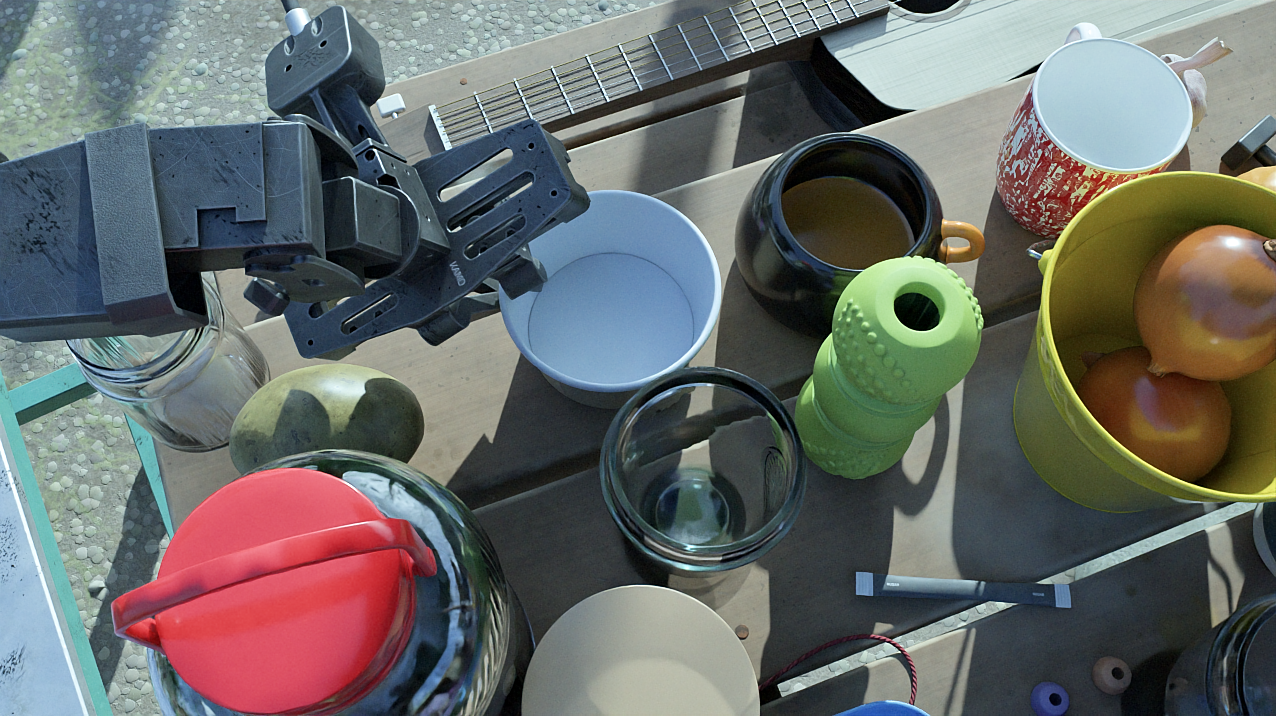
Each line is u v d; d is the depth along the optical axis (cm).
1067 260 56.0
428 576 39.2
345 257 46.0
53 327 39.5
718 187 68.5
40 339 41.5
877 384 48.1
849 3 98.1
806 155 62.2
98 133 39.6
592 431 62.8
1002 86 71.4
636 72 95.5
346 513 37.4
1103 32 98.6
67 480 137.6
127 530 135.4
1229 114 70.8
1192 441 55.6
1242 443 58.7
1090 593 59.6
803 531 60.8
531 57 108.0
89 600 132.3
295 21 52.3
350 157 46.0
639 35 109.0
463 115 93.8
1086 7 99.6
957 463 62.2
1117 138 66.8
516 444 62.5
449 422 62.9
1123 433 56.7
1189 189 54.5
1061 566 60.3
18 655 68.2
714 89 106.8
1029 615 59.2
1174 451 55.8
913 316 51.8
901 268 48.2
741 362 64.3
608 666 50.4
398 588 36.5
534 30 162.6
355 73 49.7
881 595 59.1
